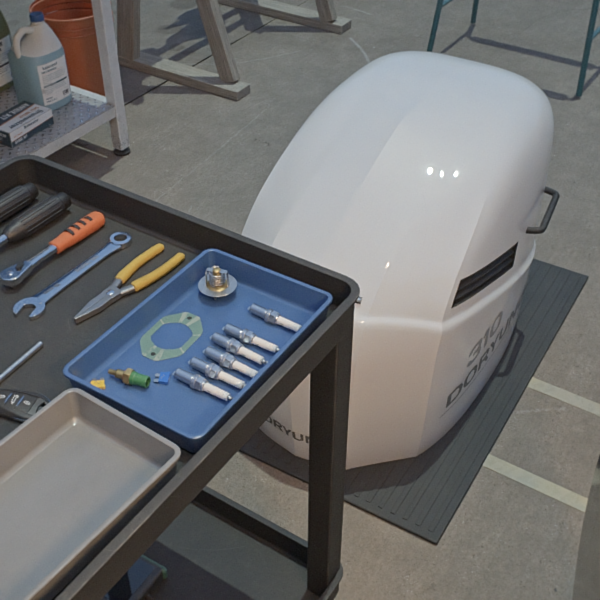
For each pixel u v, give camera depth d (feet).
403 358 5.877
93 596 2.806
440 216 5.876
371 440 6.361
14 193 4.542
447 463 6.630
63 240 4.279
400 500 6.355
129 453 3.304
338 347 3.912
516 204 6.244
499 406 7.090
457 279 5.825
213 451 3.168
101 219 4.447
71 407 3.405
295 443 6.558
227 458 3.288
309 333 3.785
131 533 2.838
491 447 6.761
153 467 3.251
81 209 4.616
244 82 11.484
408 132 6.174
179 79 11.714
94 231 4.435
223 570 5.341
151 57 12.089
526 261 7.124
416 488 6.447
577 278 8.387
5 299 4.035
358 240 5.870
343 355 3.996
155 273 4.119
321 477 4.517
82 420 3.426
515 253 6.617
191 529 5.572
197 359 3.635
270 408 3.460
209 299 4.015
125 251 4.325
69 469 3.244
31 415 3.425
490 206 5.954
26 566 2.924
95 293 4.069
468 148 6.091
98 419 3.367
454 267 5.816
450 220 5.871
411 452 6.609
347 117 6.454
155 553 5.434
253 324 3.880
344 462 4.544
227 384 3.589
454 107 6.331
